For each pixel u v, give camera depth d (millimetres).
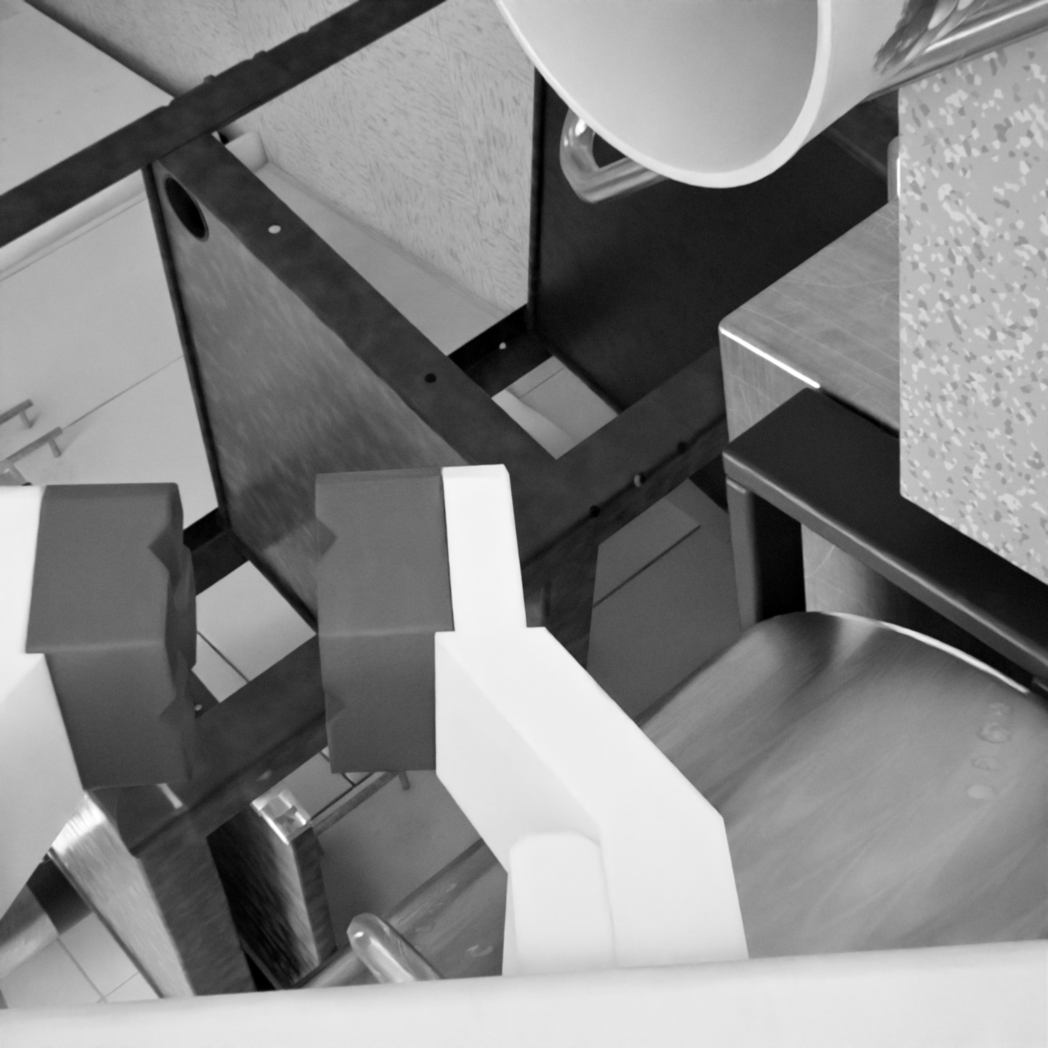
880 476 534
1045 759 472
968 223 420
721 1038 95
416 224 2862
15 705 120
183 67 3270
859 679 507
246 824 1380
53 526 128
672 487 1426
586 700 119
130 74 3356
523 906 108
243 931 1757
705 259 1880
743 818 476
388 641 124
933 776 472
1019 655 486
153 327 2807
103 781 134
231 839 1482
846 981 98
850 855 459
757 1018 96
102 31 3497
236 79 1600
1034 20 356
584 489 1366
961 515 489
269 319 1591
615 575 2285
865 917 447
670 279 1958
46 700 124
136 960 1828
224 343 1734
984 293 429
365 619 124
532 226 2123
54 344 2817
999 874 452
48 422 2683
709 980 98
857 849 460
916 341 461
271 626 2317
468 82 2472
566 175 541
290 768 1286
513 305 2751
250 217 1515
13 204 1515
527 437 1395
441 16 2428
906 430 487
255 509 1986
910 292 451
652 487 1398
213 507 2494
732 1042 95
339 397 1562
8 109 3337
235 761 1238
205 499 2508
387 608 125
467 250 2770
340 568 127
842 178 1623
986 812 463
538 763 117
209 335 1757
